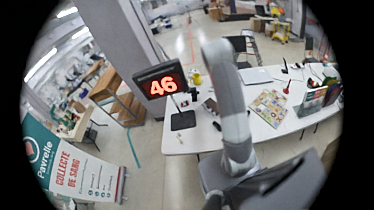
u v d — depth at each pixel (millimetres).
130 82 1259
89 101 3684
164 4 12271
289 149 957
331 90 345
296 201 74
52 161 509
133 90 1363
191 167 1302
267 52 2214
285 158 923
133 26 779
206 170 490
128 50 937
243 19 4407
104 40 813
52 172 460
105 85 1277
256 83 852
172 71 516
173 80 556
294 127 528
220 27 4187
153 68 504
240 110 302
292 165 128
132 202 1146
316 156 97
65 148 713
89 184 848
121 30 767
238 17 4378
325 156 515
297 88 673
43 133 488
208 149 682
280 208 84
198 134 767
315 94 409
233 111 305
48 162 458
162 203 1083
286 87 681
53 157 536
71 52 10146
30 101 1543
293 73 776
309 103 460
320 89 374
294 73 771
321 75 594
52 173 456
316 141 775
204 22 5488
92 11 550
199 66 2563
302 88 648
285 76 794
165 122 917
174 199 1090
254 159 322
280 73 836
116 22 698
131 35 820
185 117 875
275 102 689
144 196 1185
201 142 724
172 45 4060
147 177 1359
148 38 1044
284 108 631
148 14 13429
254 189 163
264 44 2480
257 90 820
